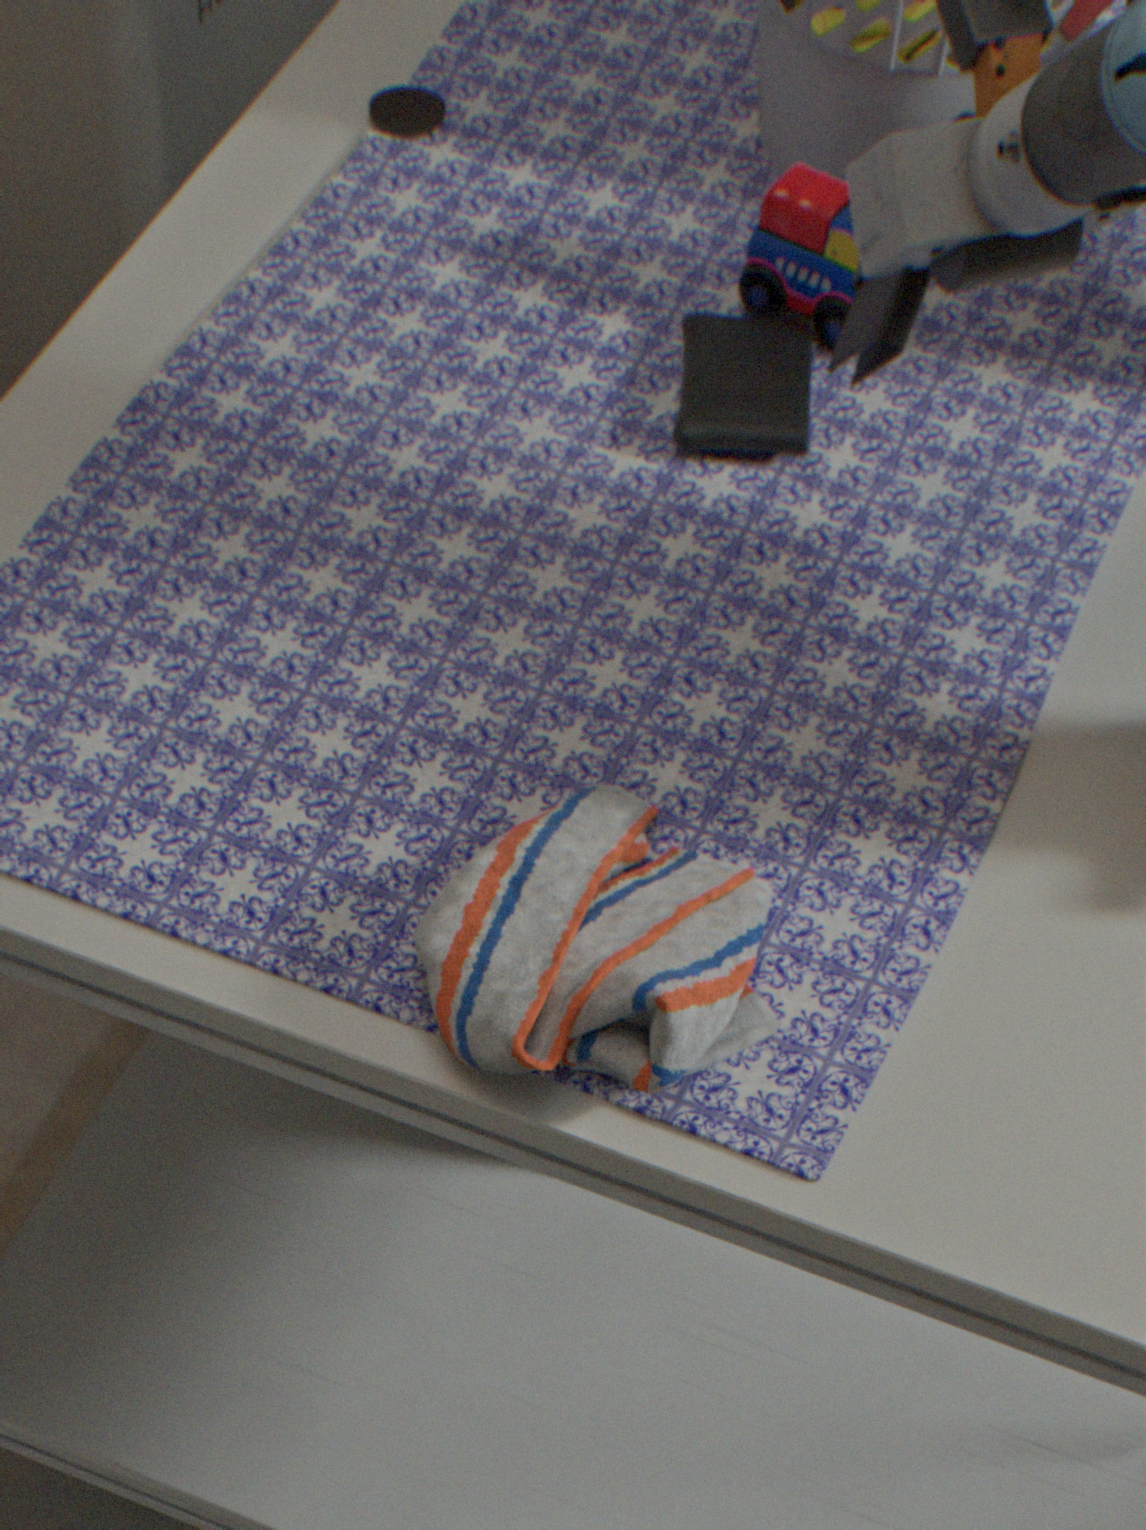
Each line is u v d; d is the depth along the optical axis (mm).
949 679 1399
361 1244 1872
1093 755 1376
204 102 1864
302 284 1565
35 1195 2173
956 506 1471
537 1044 1230
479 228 1596
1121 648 1419
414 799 1347
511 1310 1844
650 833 1337
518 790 1352
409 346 1536
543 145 1641
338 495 1468
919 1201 1223
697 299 1564
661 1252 1872
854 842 1337
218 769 1356
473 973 1241
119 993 1304
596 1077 1254
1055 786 1364
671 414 1508
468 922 1255
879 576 1440
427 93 1659
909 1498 1770
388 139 1641
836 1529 1757
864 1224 1216
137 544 1444
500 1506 1762
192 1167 1905
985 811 1349
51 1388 1804
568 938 1244
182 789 1348
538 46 1696
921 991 1290
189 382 1516
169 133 1833
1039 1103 1255
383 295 1561
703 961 1244
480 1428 1793
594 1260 1868
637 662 1402
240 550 1443
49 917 1306
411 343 1538
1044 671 1404
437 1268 1862
